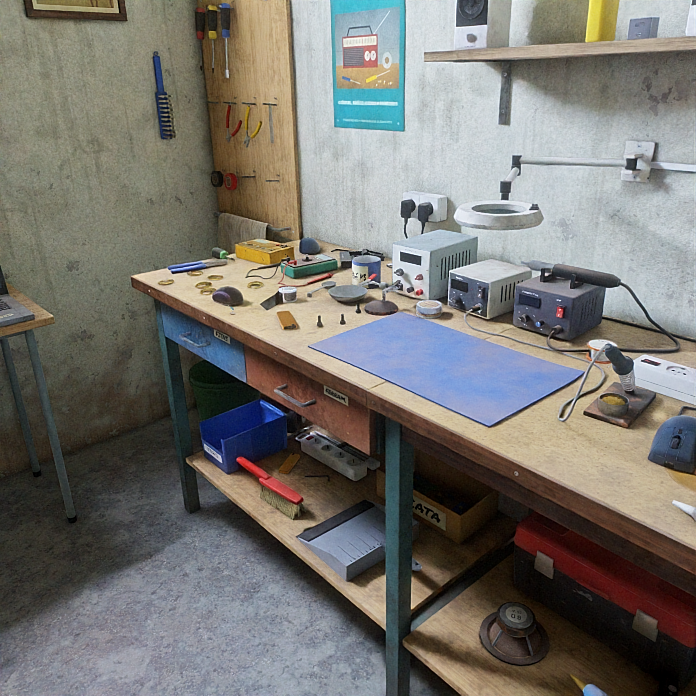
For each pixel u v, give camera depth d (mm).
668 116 1255
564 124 1419
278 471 1969
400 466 1205
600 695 1131
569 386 1136
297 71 2046
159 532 2052
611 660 1319
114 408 2576
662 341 1314
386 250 1960
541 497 968
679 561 767
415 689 1512
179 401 1982
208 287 1719
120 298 2464
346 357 1265
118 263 2421
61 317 2336
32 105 2088
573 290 1315
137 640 1661
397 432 1179
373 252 1953
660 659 1247
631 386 1079
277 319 1481
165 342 1894
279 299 1601
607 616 1321
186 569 1895
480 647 1354
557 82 1405
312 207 2179
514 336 1356
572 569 1355
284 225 2300
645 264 1368
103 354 2482
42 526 2094
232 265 1916
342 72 1891
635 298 1258
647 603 1239
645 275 1374
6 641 1670
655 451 906
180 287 1725
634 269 1389
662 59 1236
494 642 1349
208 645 1641
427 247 1527
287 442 2124
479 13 1337
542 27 1398
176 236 2547
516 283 1459
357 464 1953
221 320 1487
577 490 855
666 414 1038
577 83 1373
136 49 2252
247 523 2083
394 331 1387
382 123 1826
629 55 1279
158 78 2315
